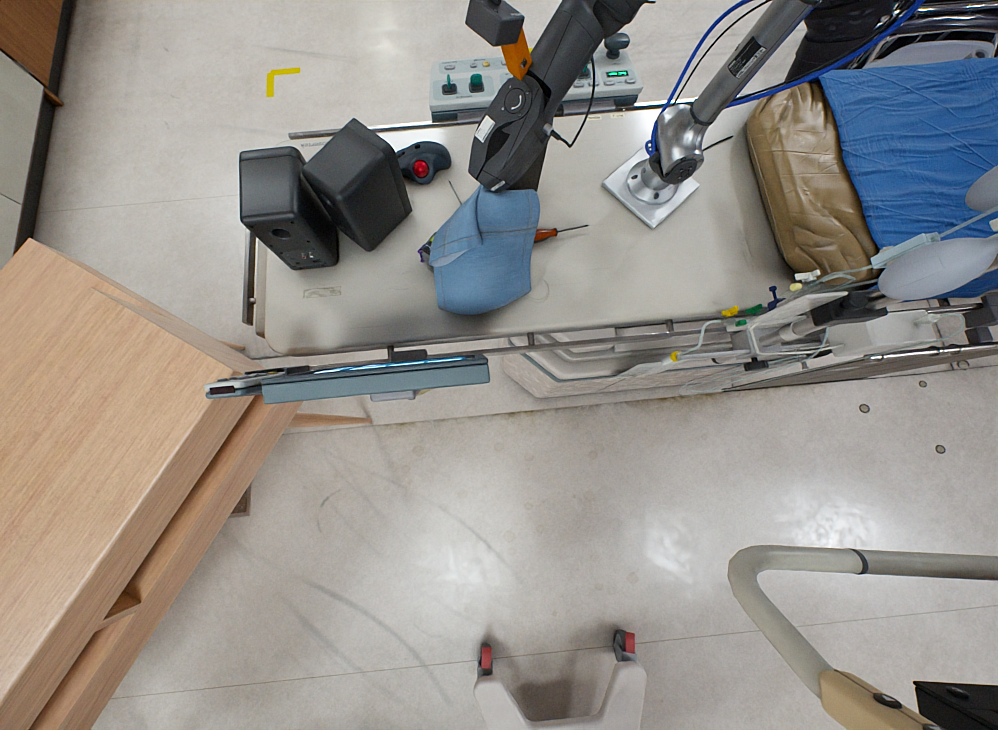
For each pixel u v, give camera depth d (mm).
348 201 598
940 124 713
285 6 1928
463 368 464
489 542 1383
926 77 734
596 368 972
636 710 1122
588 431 1465
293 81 1828
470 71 848
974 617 1320
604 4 410
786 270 740
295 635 1323
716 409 1479
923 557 506
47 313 785
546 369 1000
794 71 1257
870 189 683
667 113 655
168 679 1297
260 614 1338
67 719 639
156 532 613
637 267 744
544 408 1486
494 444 1457
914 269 339
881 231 665
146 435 570
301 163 611
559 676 1291
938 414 1469
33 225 1665
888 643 1305
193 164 1733
